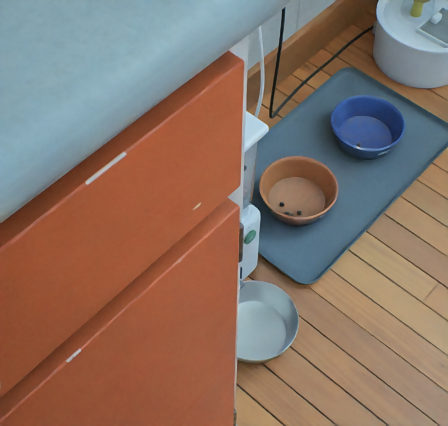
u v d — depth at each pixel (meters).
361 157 1.389
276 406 1.132
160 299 0.555
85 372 0.528
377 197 1.351
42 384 0.489
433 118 1.453
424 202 1.350
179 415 0.760
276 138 1.428
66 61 0.361
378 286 1.251
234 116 0.479
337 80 1.516
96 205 0.414
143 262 0.499
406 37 1.455
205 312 0.645
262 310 1.220
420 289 1.248
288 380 1.156
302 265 1.269
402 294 1.243
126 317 0.528
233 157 0.512
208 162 0.488
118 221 0.442
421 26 1.464
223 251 0.596
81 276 0.446
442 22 1.470
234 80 0.452
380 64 1.524
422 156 1.406
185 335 0.640
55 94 0.347
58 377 0.500
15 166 0.331
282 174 1.357
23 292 0.408
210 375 0.763
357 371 1.165
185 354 0.668
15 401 0.482
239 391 1.145
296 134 1.434
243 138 0.553
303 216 1.318
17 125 0.336
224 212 0.567
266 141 1.423
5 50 0.365
